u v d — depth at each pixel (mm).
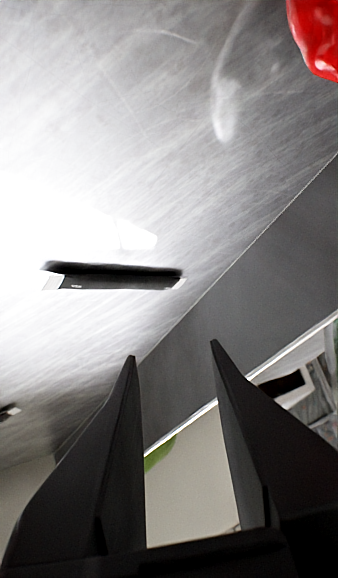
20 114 142
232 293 321
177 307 348
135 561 77
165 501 714
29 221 188
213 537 79
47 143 157
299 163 244
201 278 320
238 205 253
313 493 84
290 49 170
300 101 199
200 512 740
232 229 275
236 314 319
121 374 142
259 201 260
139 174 193
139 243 241
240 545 77
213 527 740
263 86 181
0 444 457
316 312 266
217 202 240
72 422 510
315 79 191
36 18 119
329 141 238
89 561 79
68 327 292
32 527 89
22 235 193
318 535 82
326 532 82
